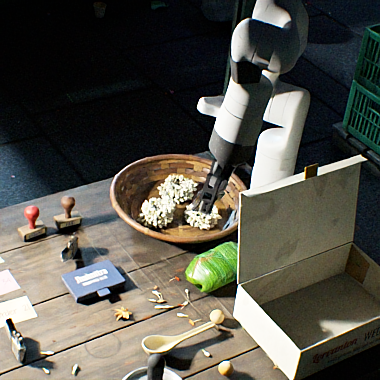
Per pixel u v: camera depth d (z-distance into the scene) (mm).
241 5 1970
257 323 1671
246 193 1596
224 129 1407
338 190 1745
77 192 2032
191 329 1705
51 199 2001
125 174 2024
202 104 1448
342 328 1740
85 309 1723
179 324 1713
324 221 1760
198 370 1622
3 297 1729
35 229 1873
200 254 1831
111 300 1750
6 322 1614
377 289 1804
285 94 1837
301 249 1756
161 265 1850
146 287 1790
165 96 3847
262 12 1364
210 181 1436
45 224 1926
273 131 1935
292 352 1590
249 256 1680
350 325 1749
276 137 1904
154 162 2080
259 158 1937
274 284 1762
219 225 1967
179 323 1716
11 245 1859
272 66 1313
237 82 1343
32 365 1595
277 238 1703
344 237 1817
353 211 1798
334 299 1807
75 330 1675
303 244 1754
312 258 1785
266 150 1908
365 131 3559
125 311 1715
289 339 1589
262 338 1669
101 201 2011
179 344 1670
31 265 1813
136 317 1718
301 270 1788
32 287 1760
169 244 1908
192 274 1792
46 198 2002
